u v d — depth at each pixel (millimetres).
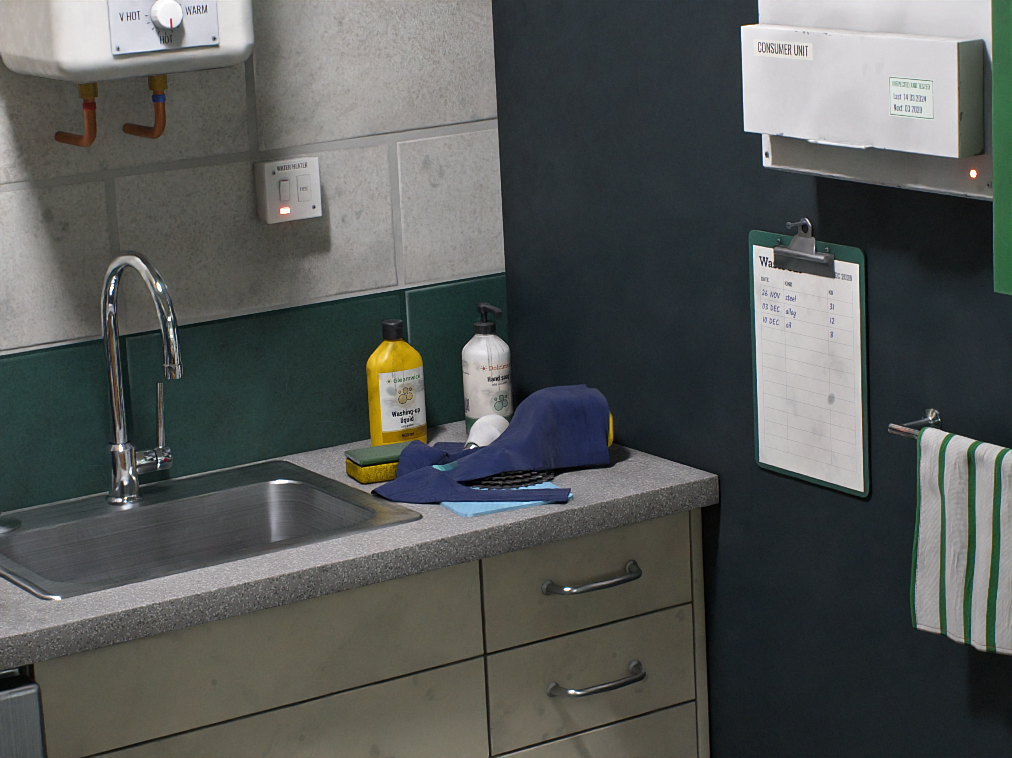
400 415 3716
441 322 3850
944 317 3079
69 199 3494
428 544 3272
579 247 3715
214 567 3203
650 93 3507
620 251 3629
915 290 3115
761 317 3370
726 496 3510
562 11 3654
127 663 3110
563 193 3727
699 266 3477
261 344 3690
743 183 3366
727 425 3482
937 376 3107
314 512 3558
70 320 3523
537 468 3518
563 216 3737
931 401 3123
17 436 3508
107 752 3119
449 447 3728
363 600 3279
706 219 3447
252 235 3655
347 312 3759
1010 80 2733
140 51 3239
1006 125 2749
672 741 3595
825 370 3276
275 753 3244
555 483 3512
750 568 3490
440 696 3368
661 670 3563
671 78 3462
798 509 3380
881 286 3167
